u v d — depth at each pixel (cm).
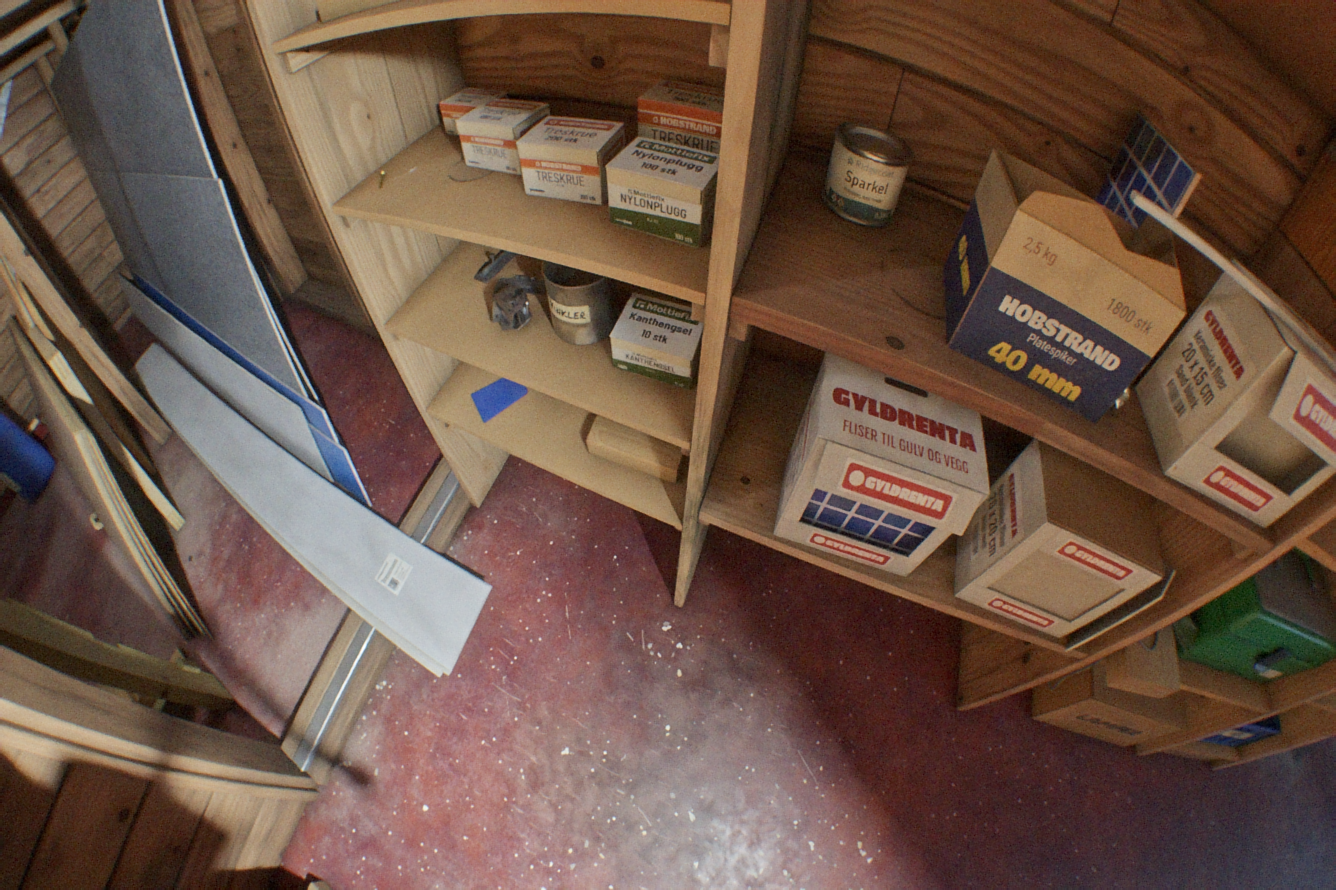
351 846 64.7
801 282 38.4
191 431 112.5
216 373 115.5
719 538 105.9
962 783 74.3
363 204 48.1
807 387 76.9
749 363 79.4
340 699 77.8
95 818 24.2
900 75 42.6
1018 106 38.2
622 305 66.7
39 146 83.0
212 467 104.8
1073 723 73.6
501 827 71.2
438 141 57.5
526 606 95.8
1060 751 74.6
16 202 79.7
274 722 75.2
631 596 98.0
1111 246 22.4
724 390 52.8
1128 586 39.2
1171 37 23.4
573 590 98.3
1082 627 50.5
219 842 45.0
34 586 75.0
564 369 59.7
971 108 41.2
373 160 52.8
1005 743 77.6
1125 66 28.5
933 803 72.8
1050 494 41.5
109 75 51.6
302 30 33.2
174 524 94.9
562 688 86.8
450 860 66.6
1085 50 30.2
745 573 101.3
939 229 45.8
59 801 19.9
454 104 54.4
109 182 92.0
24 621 26.9
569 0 24.3
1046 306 27.8
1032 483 45.0
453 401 81.3
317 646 86.2
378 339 140.2
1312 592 31.3
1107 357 27.0
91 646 39.8
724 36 23.9
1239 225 28.9
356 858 63.7
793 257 40.4
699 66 51.4
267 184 121.5
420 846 67.2
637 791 76.6
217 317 95.1
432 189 48.9
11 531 82.9
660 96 46.7
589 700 85.8
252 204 119.9
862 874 66.8
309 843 63.1
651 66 53.5
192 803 40.7
